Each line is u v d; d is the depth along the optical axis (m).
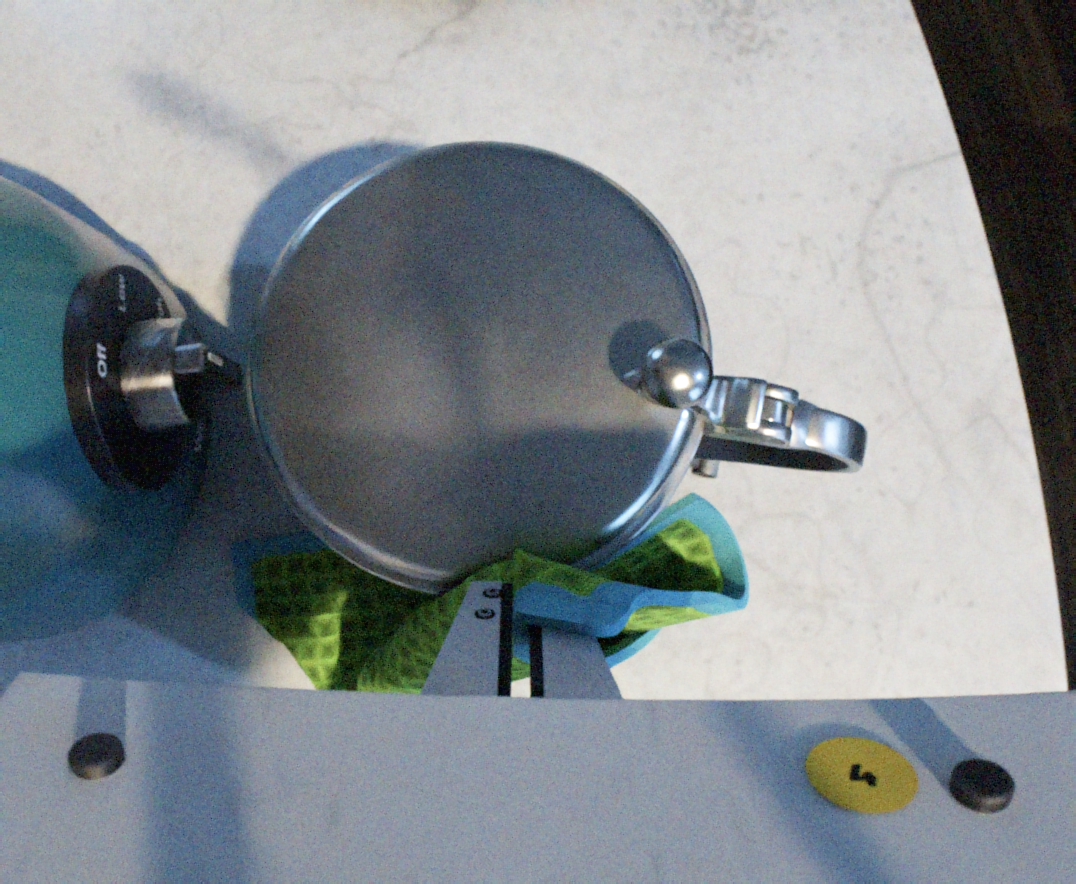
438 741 0.092
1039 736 0.075
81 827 0.088
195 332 0.293
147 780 0.093
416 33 0.356
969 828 0.068
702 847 0.074
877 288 0.298
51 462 0.262
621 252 0.195
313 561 0.343
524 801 0.083
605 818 0.079
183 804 0.089
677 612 0.226
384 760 0.091
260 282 0.365
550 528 0.195
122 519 0.301
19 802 0.092
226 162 0.375
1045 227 1.027
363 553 0.209
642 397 0.191
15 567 0.270
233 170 0.373
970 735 0.078
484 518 0.199
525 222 0.202
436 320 0.205
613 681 0.133
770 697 0.298
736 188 0.316
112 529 0.298
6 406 0.247
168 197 0.381
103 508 0.286
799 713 0.087
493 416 0.199
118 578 0.328
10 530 0.261
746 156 0.315
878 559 0.291
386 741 0.094
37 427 0.256
